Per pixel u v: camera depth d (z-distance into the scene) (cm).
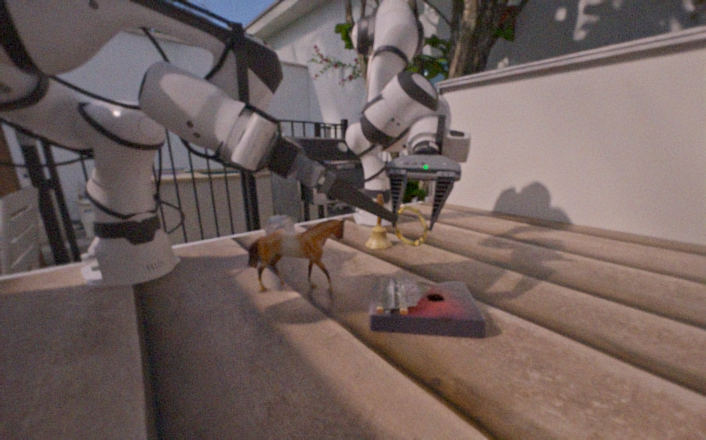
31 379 37.7
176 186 171.7
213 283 64.6
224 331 47.6
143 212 64.5
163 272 68.7
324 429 30.9
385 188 110.9
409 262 76.3
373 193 110.9
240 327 48.6
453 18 177.4
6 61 32.2
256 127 34.0
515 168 128.3
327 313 52.7
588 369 39.2
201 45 40.2
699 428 30.9
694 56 84.7
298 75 450.5
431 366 39.8
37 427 31.2
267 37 527.6
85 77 298.3
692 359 41.0
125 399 34.6
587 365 39.9
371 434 30.3
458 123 145.7
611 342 44.7
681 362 40.5
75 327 48.7
